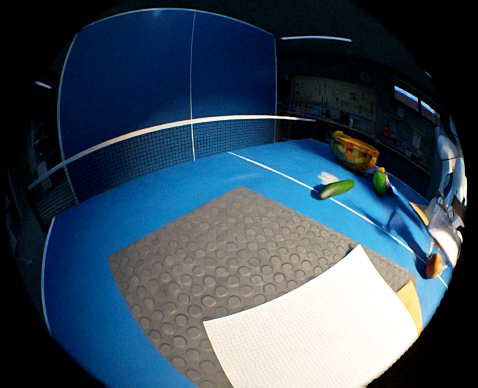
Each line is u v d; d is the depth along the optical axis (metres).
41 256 0.549
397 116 1.483
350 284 0.169
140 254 0.220
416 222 0.259
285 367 0.082
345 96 2.319
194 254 0.233
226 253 0.238
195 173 0.476
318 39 1.405
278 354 0.101
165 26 0.360
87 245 0.209
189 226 0.285
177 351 0.102
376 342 0.058
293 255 0.233
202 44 0.565
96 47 0.192
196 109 0.785
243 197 0.369
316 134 3.391
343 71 1.993
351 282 0.171
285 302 0.165
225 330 0.135
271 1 0.570
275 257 0.231
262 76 0.934
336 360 0.068
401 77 0.798
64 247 0.180
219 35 0.573
